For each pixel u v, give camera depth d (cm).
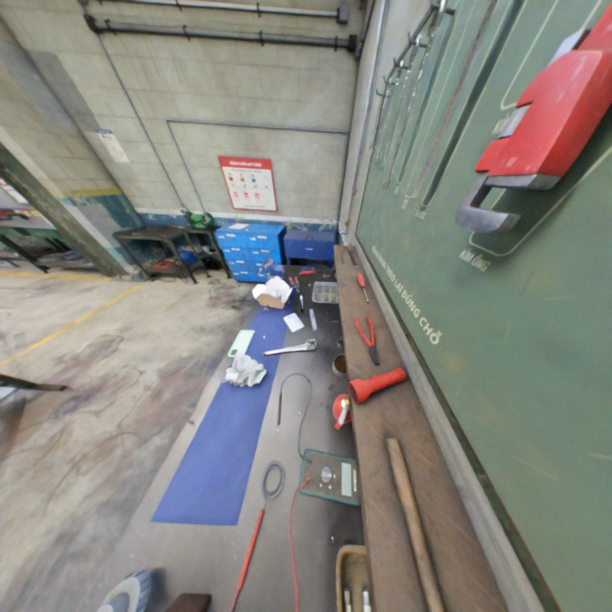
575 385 13.3
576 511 12.9
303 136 170.7
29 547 74.1
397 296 44.2
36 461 95.2
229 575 31.5
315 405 55.6
